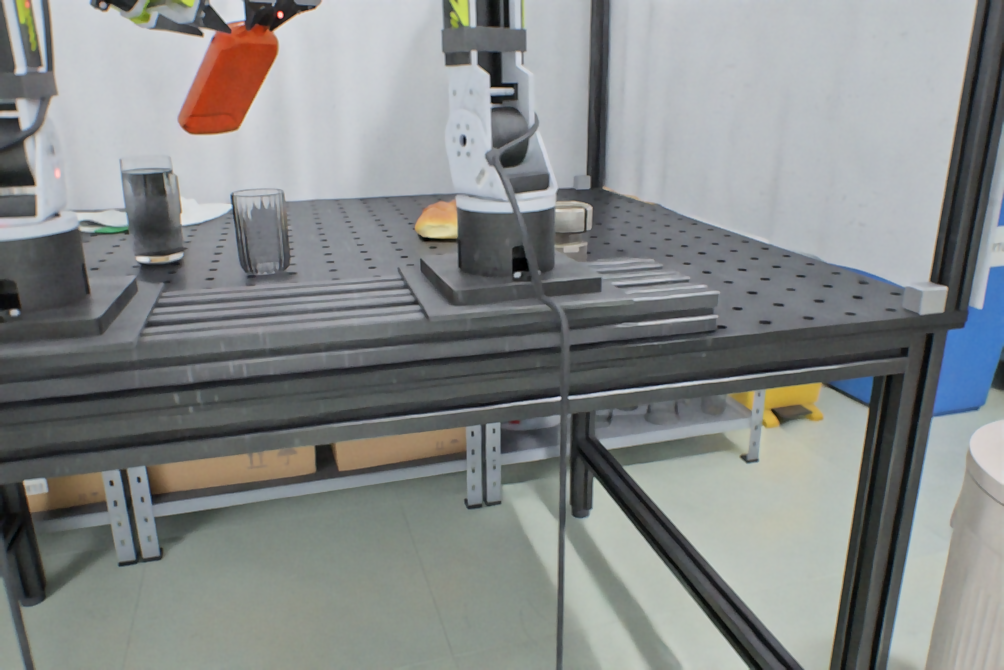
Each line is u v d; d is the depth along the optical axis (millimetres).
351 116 1569
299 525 1926
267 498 1827
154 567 1766
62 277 631
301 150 1564
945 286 806
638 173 1584
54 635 1552
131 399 614
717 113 1268
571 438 1910
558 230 988
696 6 1290
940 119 838
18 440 611
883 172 936
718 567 1749
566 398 655
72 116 1443
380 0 1528
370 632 1553
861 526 925
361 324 659
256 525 1928
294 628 1566
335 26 1509
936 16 840
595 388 748
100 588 1695
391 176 1635
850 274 967
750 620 1242
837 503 2004
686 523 1921
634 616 1593
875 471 904
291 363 653
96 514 1721
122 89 1458
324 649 1508
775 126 1127
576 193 1650
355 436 686
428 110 1609
